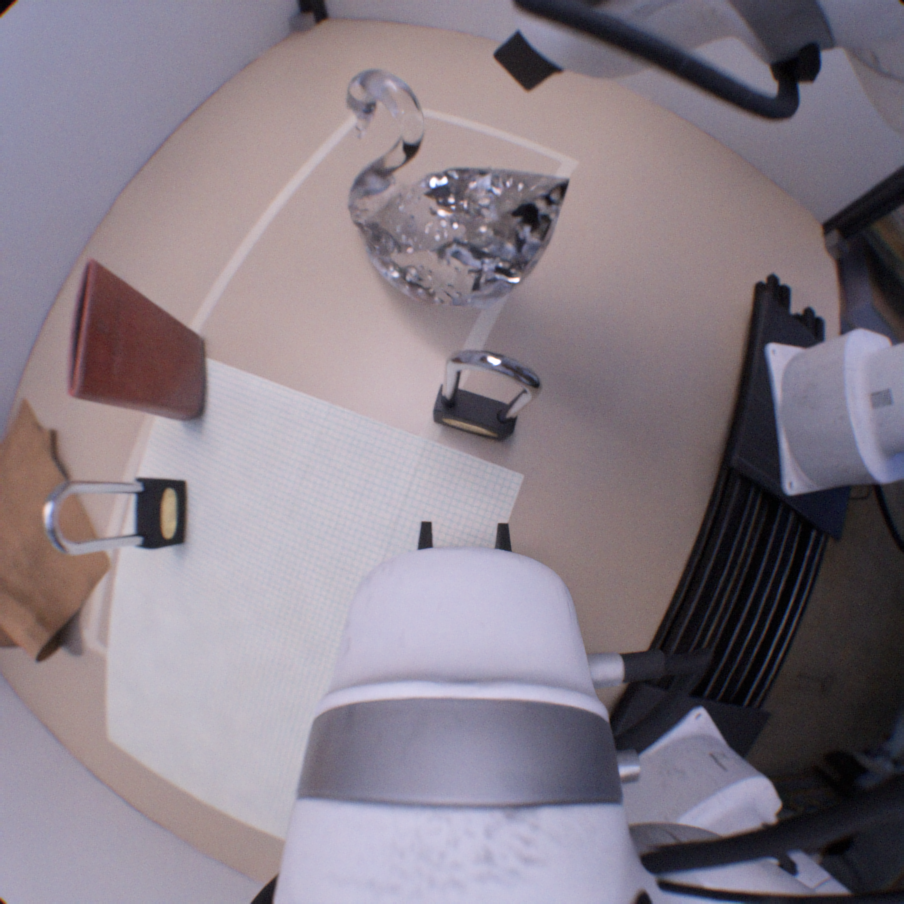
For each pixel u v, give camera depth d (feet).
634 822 0.553
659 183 0.985
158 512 0.703
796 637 3.842
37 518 0.693
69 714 0.715
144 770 0.728
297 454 0.850
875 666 3.914
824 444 0.659
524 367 0.464
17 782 0.371
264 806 0.754
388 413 0.871
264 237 0.890
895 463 0.568
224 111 0.928
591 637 0.856
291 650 0.810
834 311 1.007
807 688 3.794
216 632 0.800
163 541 0.717
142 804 0.704
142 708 0.754
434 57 0.994
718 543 0.794
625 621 0.863
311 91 0.950
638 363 0.918
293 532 0.835
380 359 0.880
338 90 0.954
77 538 0.765
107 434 0.820
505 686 0.207
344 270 0.894
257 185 0.904
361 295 0.891
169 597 0.797
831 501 0.806
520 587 0.330
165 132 0.879
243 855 0.720
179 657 0.784
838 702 3.810
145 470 0.820
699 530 0.886
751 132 0.907
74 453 0.806
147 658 0.774
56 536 0.410
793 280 0.997
